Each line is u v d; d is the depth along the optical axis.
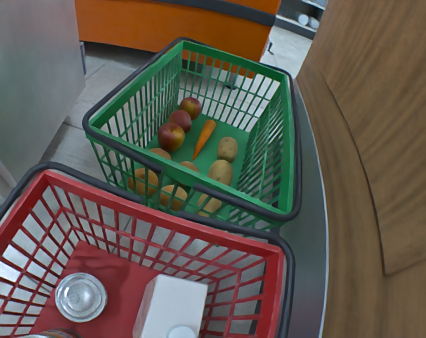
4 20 0.234
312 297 0.154
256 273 0.344
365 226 0.127
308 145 0.302
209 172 0.472
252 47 0.562
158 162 0.271
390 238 0.087
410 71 0.087
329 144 0.240
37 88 0.357
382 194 0.113
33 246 0.397
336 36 0.239
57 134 0.612
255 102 0.717
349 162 0.184
